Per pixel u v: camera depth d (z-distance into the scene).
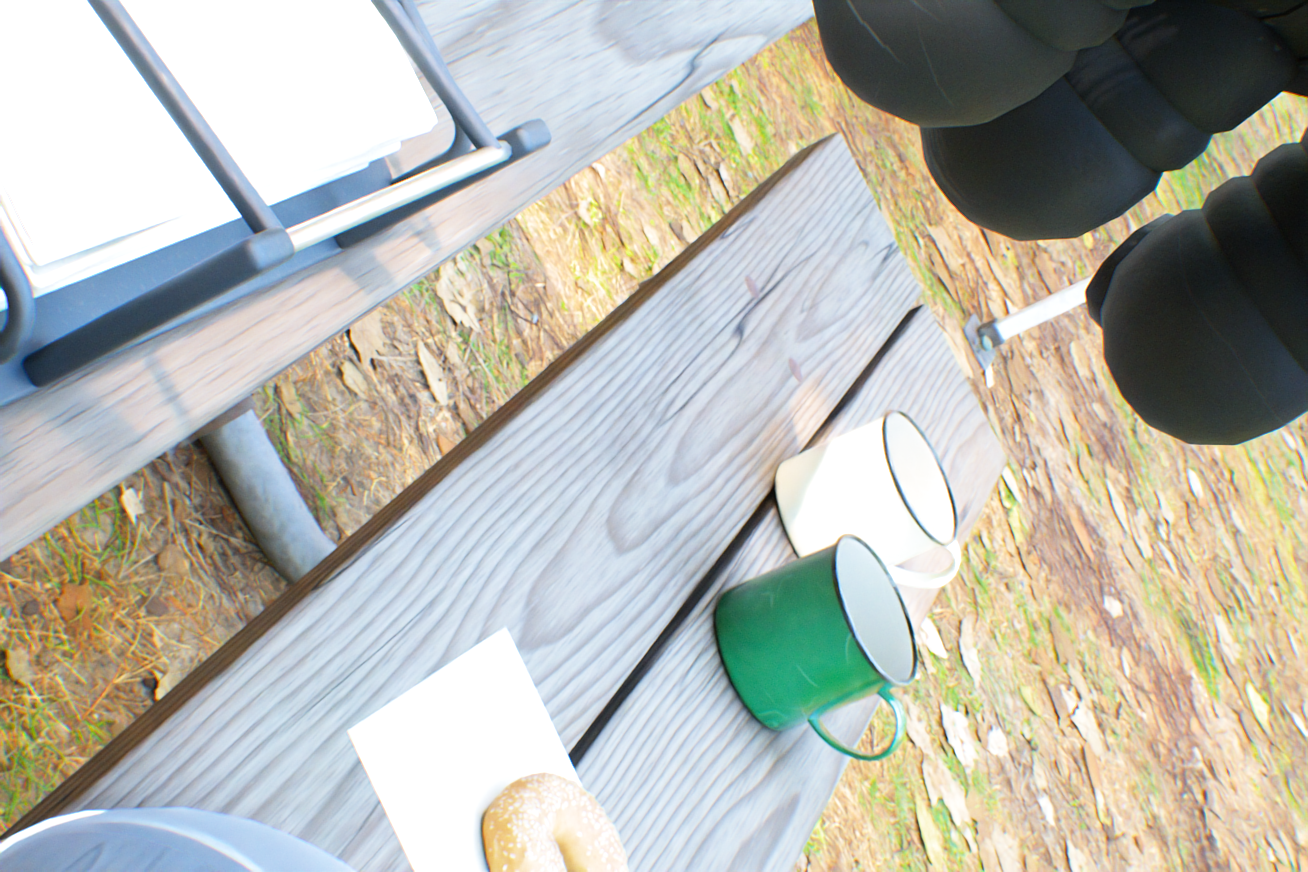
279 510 1.853
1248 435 0.155
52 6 0.443
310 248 0.532
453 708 1.138
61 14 0.444
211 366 0.490
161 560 1.762
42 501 0.429
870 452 1.532
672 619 1.403
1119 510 3.936
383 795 1.063
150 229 0.447
